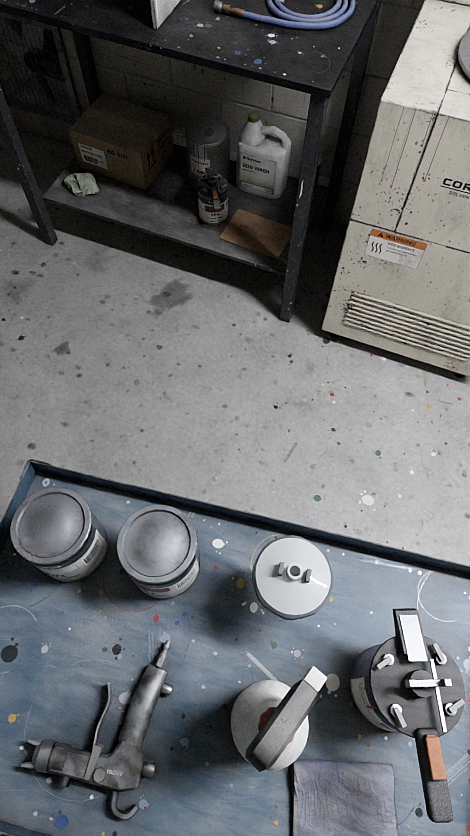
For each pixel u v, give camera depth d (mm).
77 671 780
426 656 672
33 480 912
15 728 748
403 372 1997
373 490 1783
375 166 1383
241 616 818
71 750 714
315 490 1779
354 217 1535
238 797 716
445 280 1602
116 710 759
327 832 696
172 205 2074
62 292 2144
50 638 800
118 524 880
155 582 715
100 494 903
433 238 1497
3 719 752
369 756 739
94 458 1819
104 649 794
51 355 2006
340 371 1995
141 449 1837
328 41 1379
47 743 716
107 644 797
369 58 1764
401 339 1884
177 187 2120
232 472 1804
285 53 1354
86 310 2105
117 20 1406
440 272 1584
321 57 1348
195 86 2069
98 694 767
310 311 2121
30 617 813
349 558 861
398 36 1683
